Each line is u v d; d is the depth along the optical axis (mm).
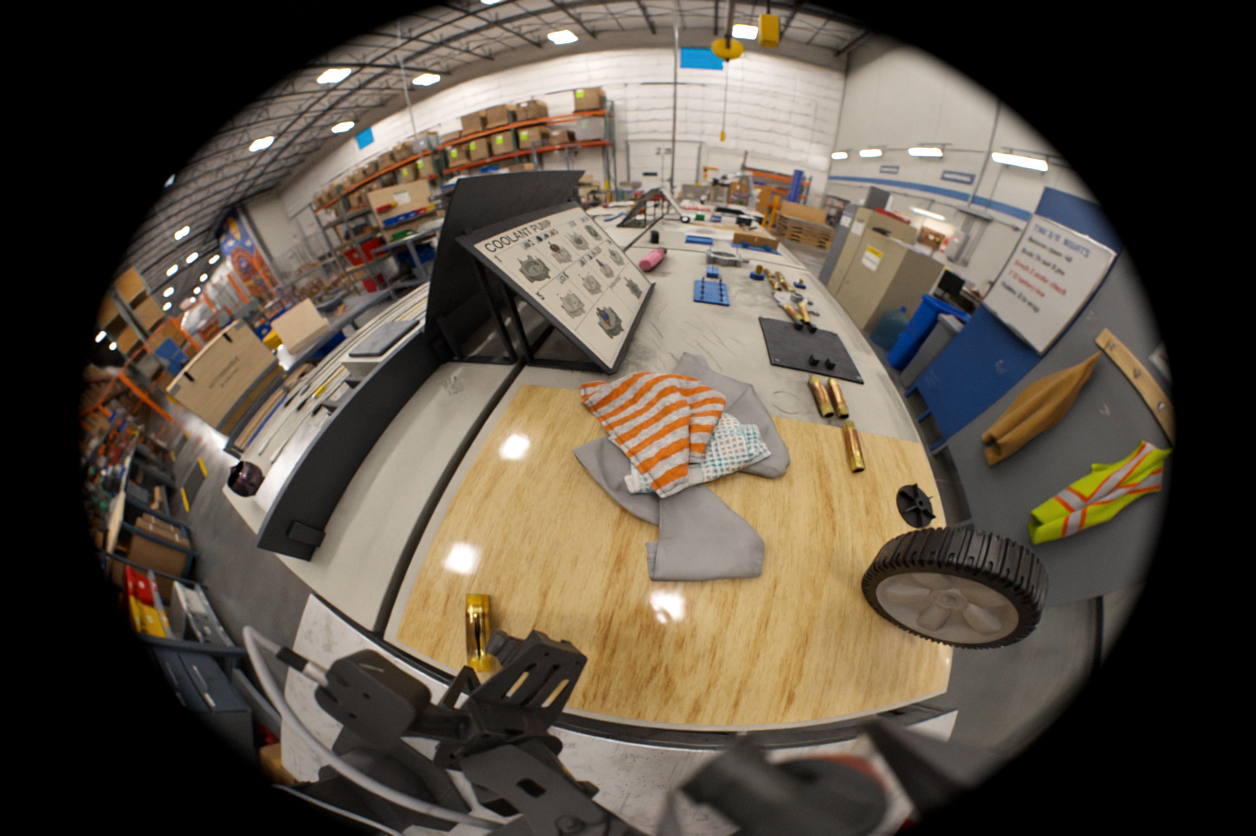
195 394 497
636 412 398
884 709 137
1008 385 721
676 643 234
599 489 348
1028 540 482
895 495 322
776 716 165
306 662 50
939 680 135
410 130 4936
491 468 368
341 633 204
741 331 572
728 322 596
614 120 5470
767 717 166
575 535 312
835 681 180
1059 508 330
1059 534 299
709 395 395
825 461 364
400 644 213
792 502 329
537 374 487
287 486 237
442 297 397
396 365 410
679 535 306
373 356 403
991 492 784
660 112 5092
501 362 507
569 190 465
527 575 281
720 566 273
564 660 136
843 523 305
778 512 322
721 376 474
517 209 366
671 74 3345
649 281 747
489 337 576
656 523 308
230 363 684
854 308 2313
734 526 296
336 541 287
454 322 521
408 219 2272
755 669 207
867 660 188
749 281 775
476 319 588
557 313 391
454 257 331
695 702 188
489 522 320
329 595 235
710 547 292
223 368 646
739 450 336
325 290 3682
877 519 303
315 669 50
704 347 531
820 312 663
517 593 268
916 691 137
